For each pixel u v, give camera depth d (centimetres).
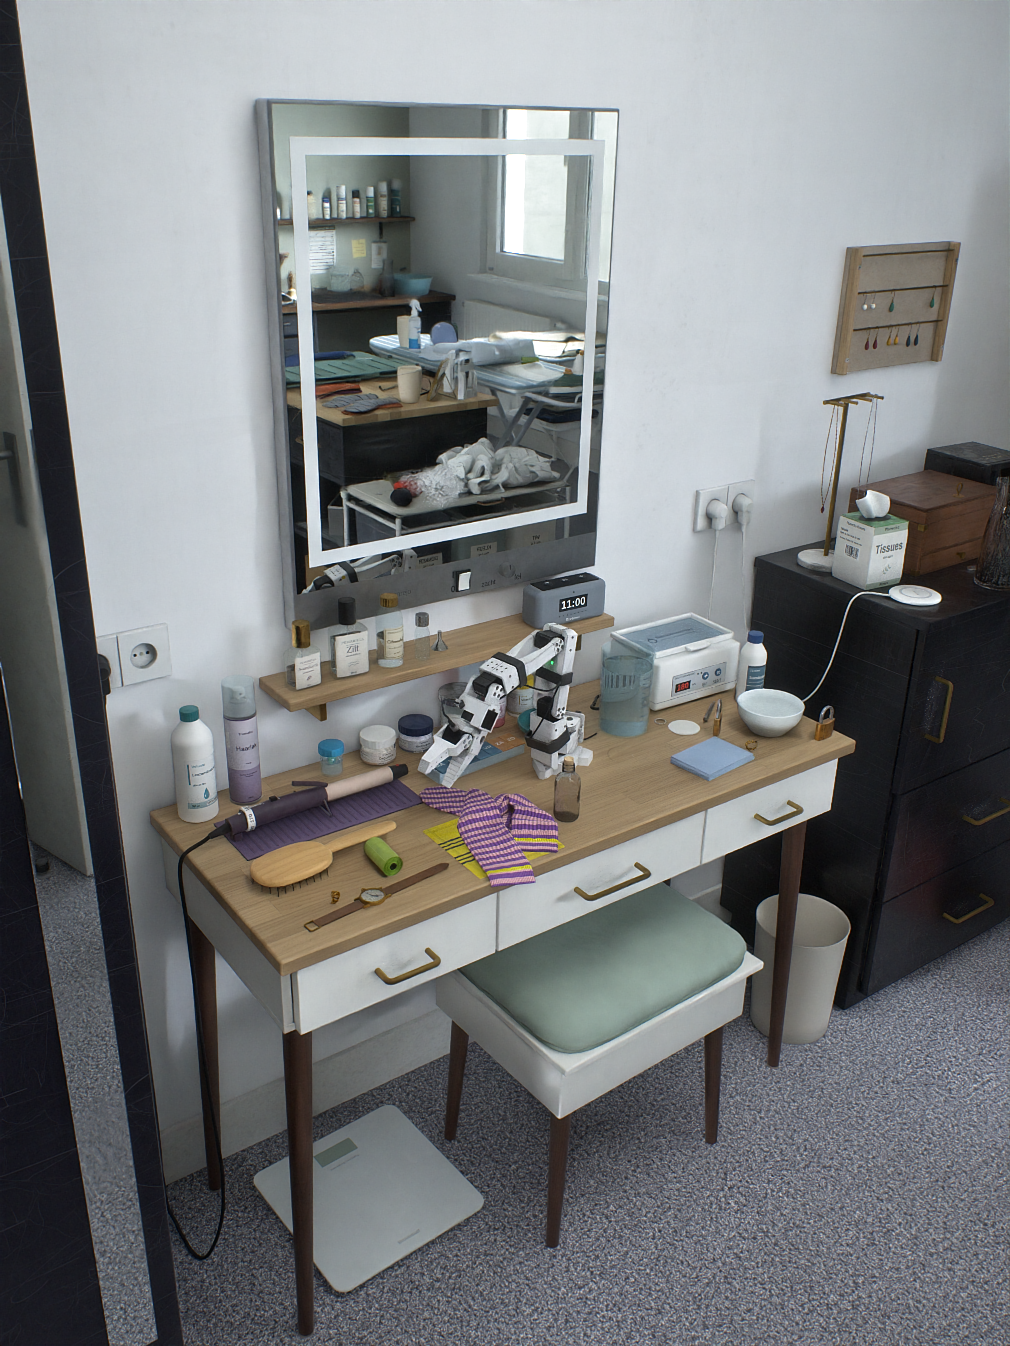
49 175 150.3
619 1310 195.5
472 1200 211.7
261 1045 219.6
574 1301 196.8
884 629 228.4
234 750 185.6
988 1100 239.3
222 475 177.3
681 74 200.1
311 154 164.6
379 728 203.5
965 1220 212.9
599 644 234.7
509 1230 209.1
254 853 176.7
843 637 236.8
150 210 158.7
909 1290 199.9
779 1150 226.6
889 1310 196.4
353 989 165.2
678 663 219.8
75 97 149.0
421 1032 241.4
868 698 235.2
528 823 181.8
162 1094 210.3
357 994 165.9
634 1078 242.9
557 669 190.3
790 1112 235.3
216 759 193.4
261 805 180.4
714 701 225.9
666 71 198.1
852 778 243.1
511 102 183.8
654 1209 213.7
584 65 188.9
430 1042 243.9
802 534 258.8
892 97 229.9
